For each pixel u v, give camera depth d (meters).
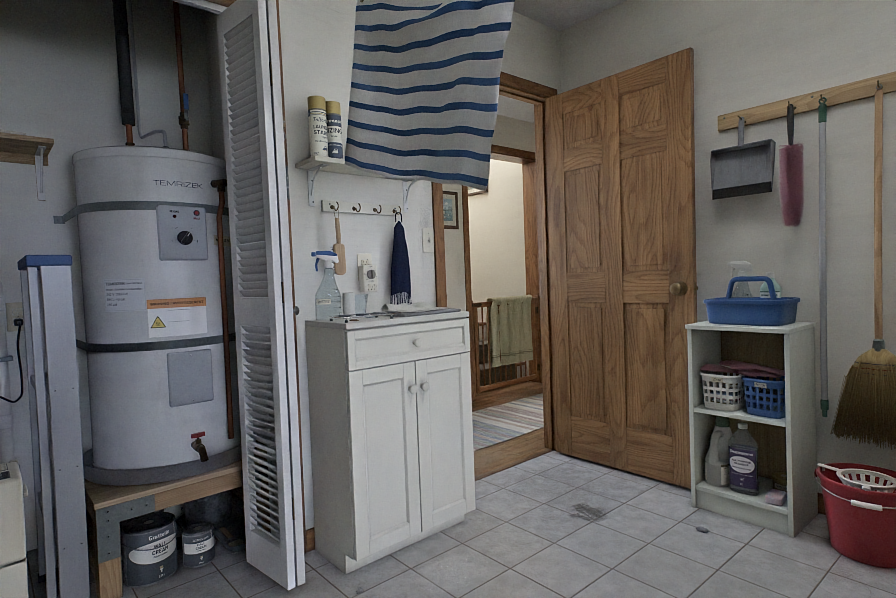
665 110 2.502
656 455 2.627
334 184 2.154
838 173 2.152
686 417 2.503
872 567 1.858
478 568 1.917
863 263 2.108
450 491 2.149
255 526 1.942
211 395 2.058
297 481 1.818
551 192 3.014
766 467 2.391
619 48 2.831
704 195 2.542
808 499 2.177
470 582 1.832
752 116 2.354
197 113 2.612
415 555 2.021
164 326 1.970
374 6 1.414
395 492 1.971
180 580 1.925
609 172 2.732
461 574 1.883
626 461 2.752
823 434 2.240
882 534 1.835
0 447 2.107
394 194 2.348
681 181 2.459
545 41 3.025
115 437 1.969
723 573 1.840
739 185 2.368
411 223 2.410
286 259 1.787
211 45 2.579
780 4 2.274
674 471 2.562
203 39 2.630
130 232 1.932
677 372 2.522
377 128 1.425
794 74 2.247
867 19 2.065
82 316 2.314
